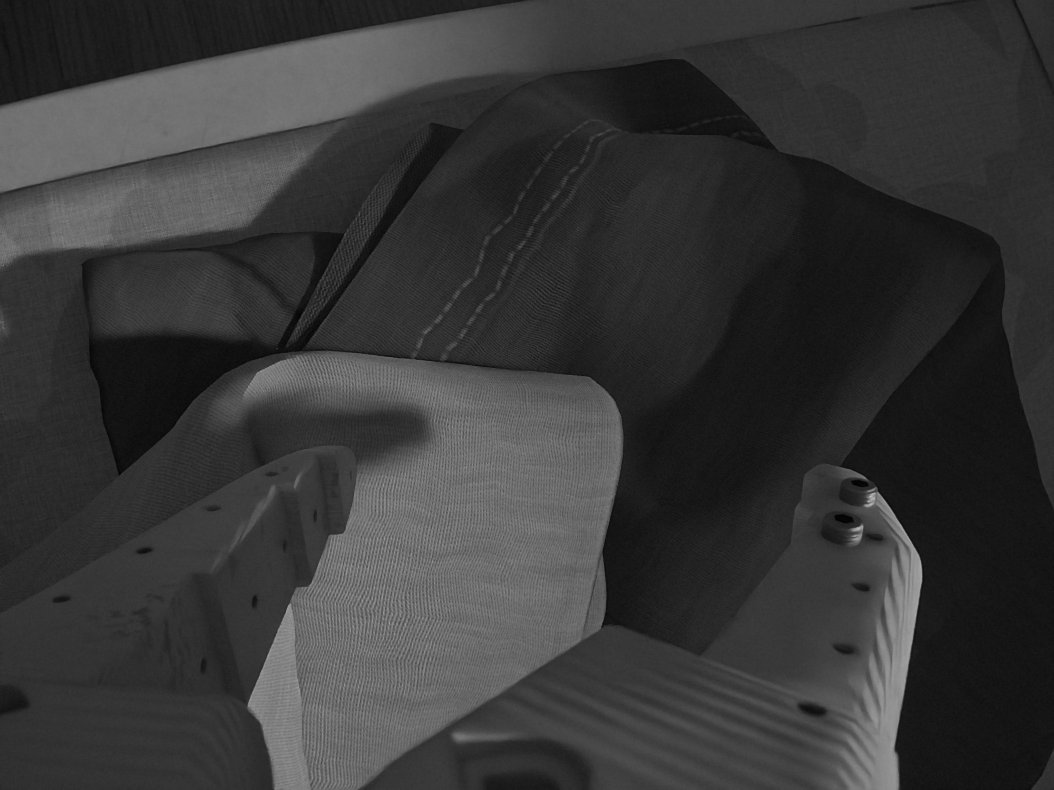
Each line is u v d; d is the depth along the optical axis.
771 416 0.146
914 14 0.199
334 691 0.125
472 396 0.129
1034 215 0.198
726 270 0.152
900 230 0.145
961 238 0.144
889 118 0.192
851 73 0.191
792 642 0.060
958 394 0.175
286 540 0.092
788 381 0.146
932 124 0.194
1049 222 0.199
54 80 1.018
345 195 0.159
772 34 0.187
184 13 1.070
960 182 0.194
